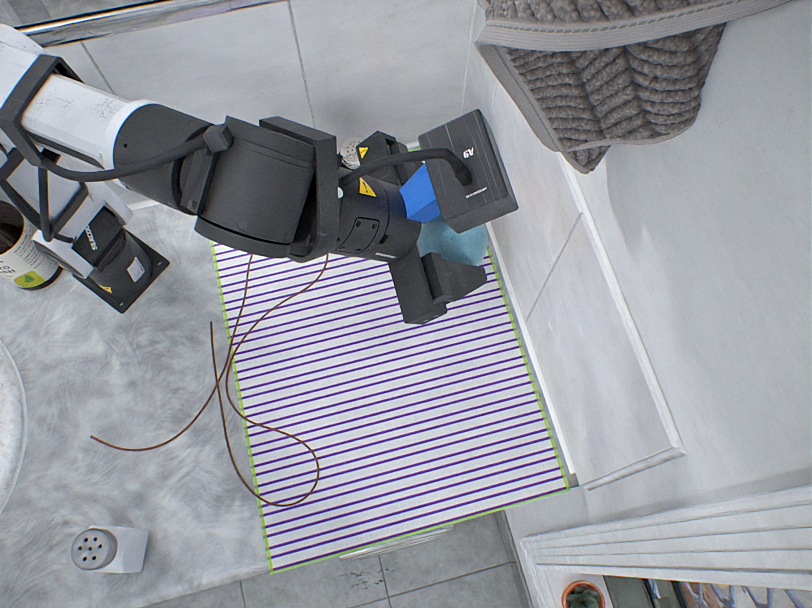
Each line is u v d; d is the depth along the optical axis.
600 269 0.581
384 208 0.461
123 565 0.717
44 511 0.791
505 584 1.483
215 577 0.769
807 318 0.350
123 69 0.702
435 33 0.774
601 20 0.264
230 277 0.894
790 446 0.391
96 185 0.736
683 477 0.541
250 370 0.851
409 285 0.498
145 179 0.410
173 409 0.834
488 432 0.827
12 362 0.850
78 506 0.794
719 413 0.461
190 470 0.809
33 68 0.458
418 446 0.820
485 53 0.342
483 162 0.445
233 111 0.806
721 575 0.496
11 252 0.794
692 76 0.366
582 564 0.894
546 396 0.843
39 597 0.760
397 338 0.867
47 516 0.789
